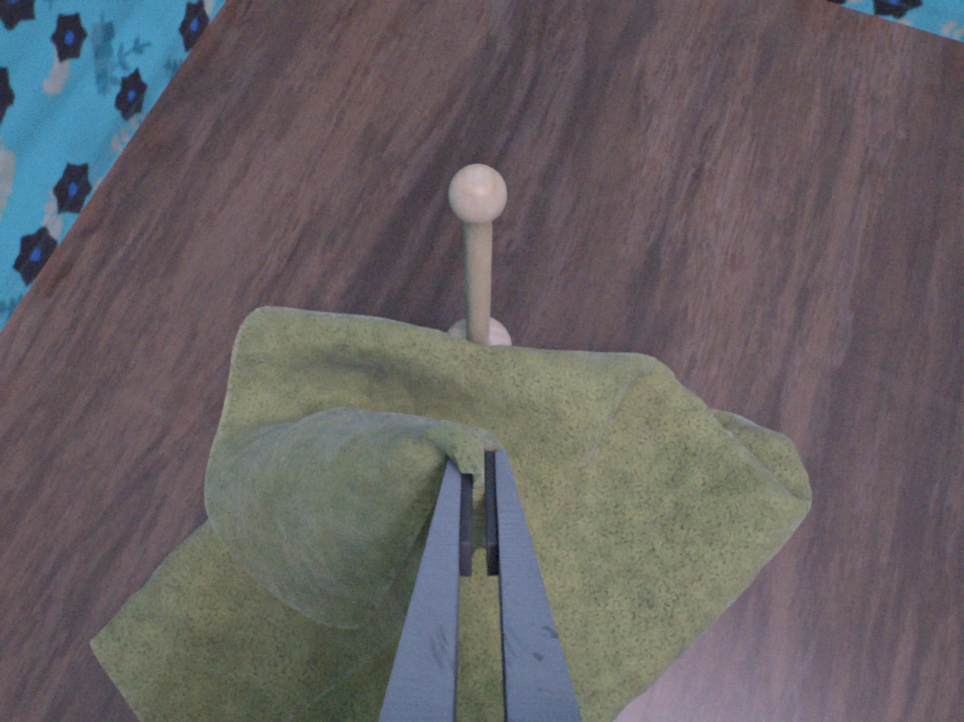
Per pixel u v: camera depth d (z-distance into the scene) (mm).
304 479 198
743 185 297
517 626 111
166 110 305
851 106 313
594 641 223
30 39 238
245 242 283
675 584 226
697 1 333
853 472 255
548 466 234
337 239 284
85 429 255
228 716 220
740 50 323
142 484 249
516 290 278
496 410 234
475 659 226
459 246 284
